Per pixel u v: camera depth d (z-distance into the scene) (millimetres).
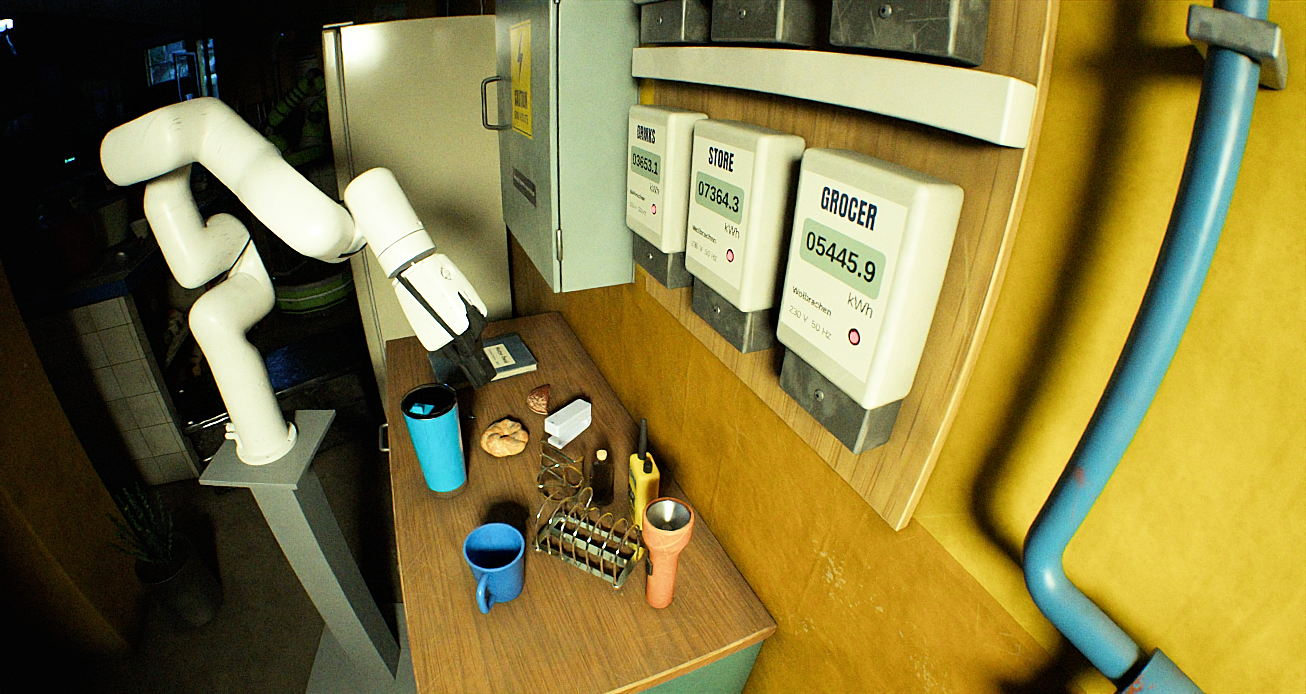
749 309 510
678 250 651
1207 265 149
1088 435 215
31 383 921
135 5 1960
